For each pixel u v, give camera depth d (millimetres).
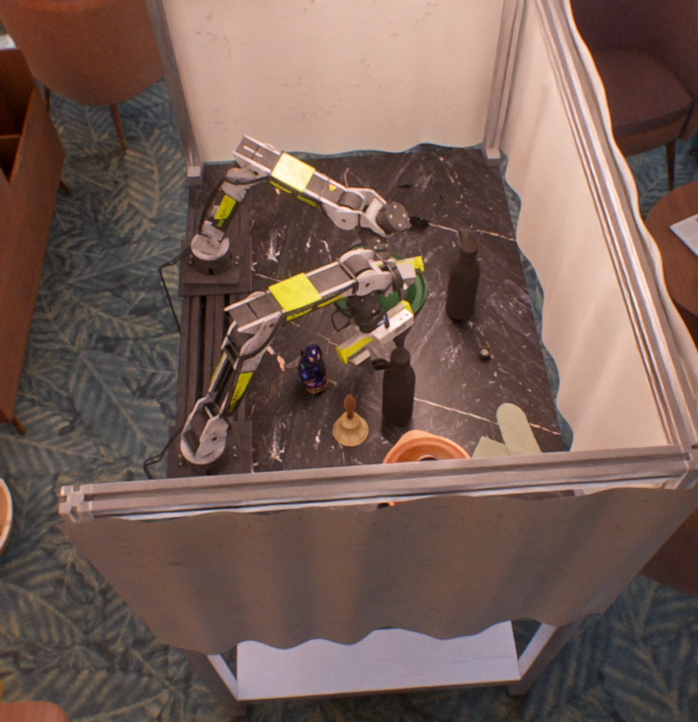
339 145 2387
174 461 1824
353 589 1350
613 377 1540
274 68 2168
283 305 1517
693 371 1238
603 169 1444
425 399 1953
